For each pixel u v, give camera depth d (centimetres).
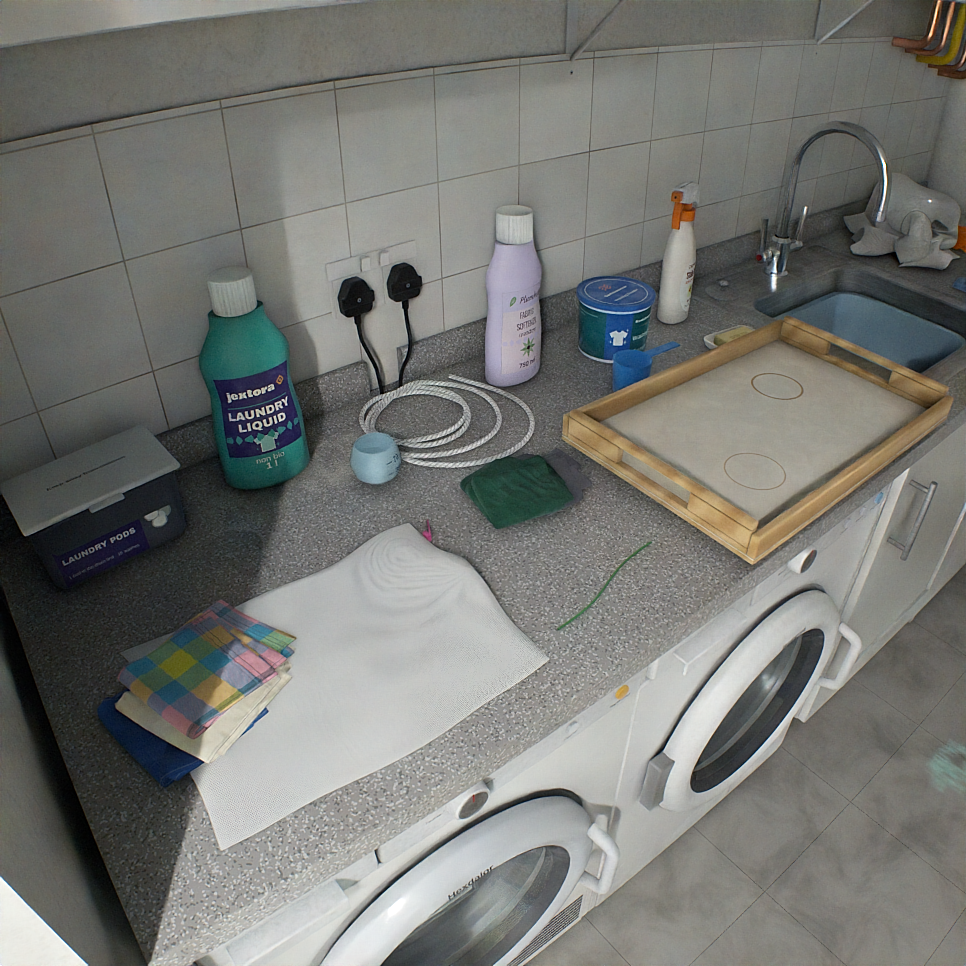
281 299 102.4
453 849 81.8
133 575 87.4
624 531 93.1
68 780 78.5
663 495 92.7
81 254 83.1
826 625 121.8
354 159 98.7
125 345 91.8
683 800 118.9
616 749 101.4
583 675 75.9
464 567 87.3
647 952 133.5
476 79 103.5
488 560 89.4
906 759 164.1
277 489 100.3
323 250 102.7
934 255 160.3
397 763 68.0
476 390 118.4
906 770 161.8
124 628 80.8
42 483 84.1
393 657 77.8
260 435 95.5
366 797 65.2
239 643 76.8
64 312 85.1
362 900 78.8
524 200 119.7
